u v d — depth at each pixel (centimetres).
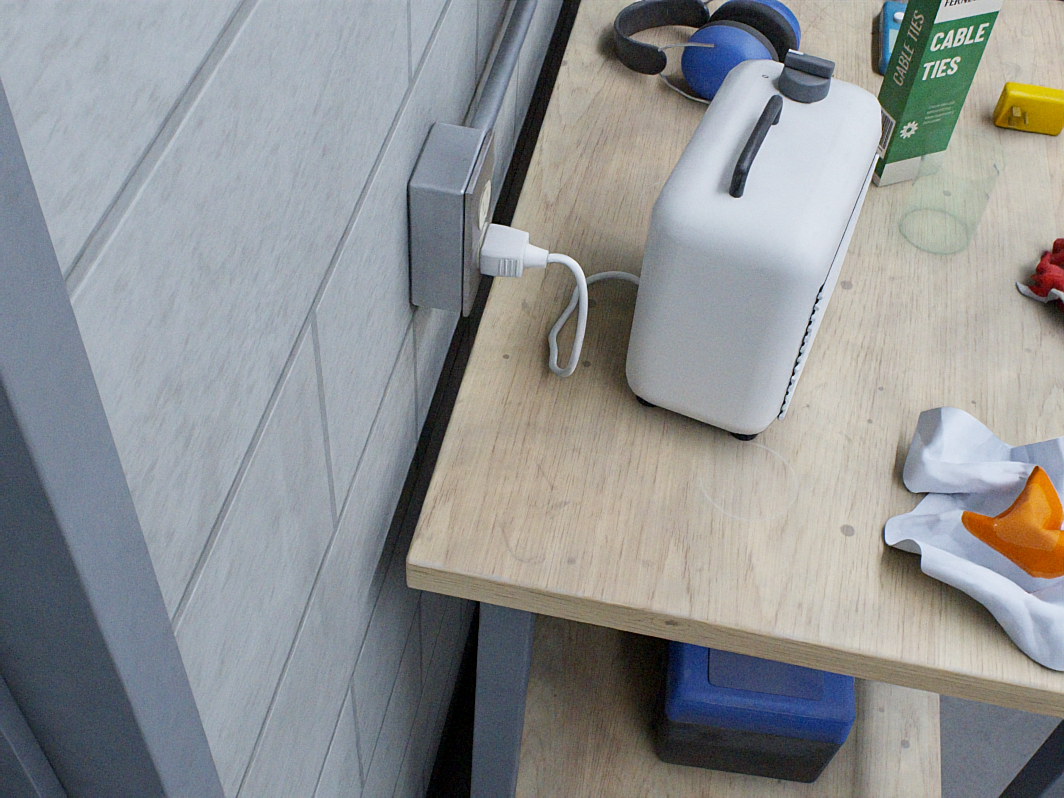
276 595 69.0
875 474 99.0
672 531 94.3
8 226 32.7
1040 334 110.3
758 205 85.1
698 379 94.9
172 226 45.0
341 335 72.7
